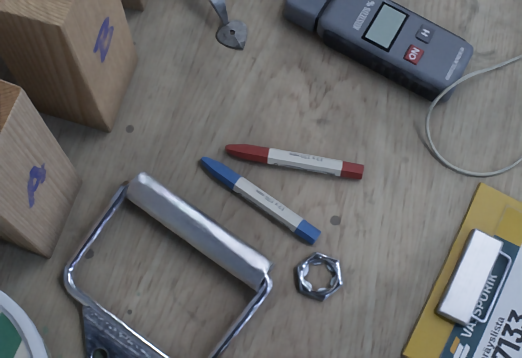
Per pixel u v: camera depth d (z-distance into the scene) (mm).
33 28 542
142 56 739
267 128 713
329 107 720
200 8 756
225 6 734
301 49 741
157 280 663
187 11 755
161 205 659
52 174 613
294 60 737
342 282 656
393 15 719
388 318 651
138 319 651
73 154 704
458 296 644
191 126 713
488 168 698
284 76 731
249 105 721
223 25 745
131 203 688
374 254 671
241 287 661
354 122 714
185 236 656
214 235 649
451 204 686
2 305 576
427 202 687
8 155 519
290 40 744
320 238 676
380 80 729
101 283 662
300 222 669
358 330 648
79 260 659
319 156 703
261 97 723
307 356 640
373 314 652
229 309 655
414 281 662
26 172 559
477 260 655
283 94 724
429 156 703
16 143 526
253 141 708
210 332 648
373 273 665
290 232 678
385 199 689
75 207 686
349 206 686
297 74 731
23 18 531
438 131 711
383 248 673
